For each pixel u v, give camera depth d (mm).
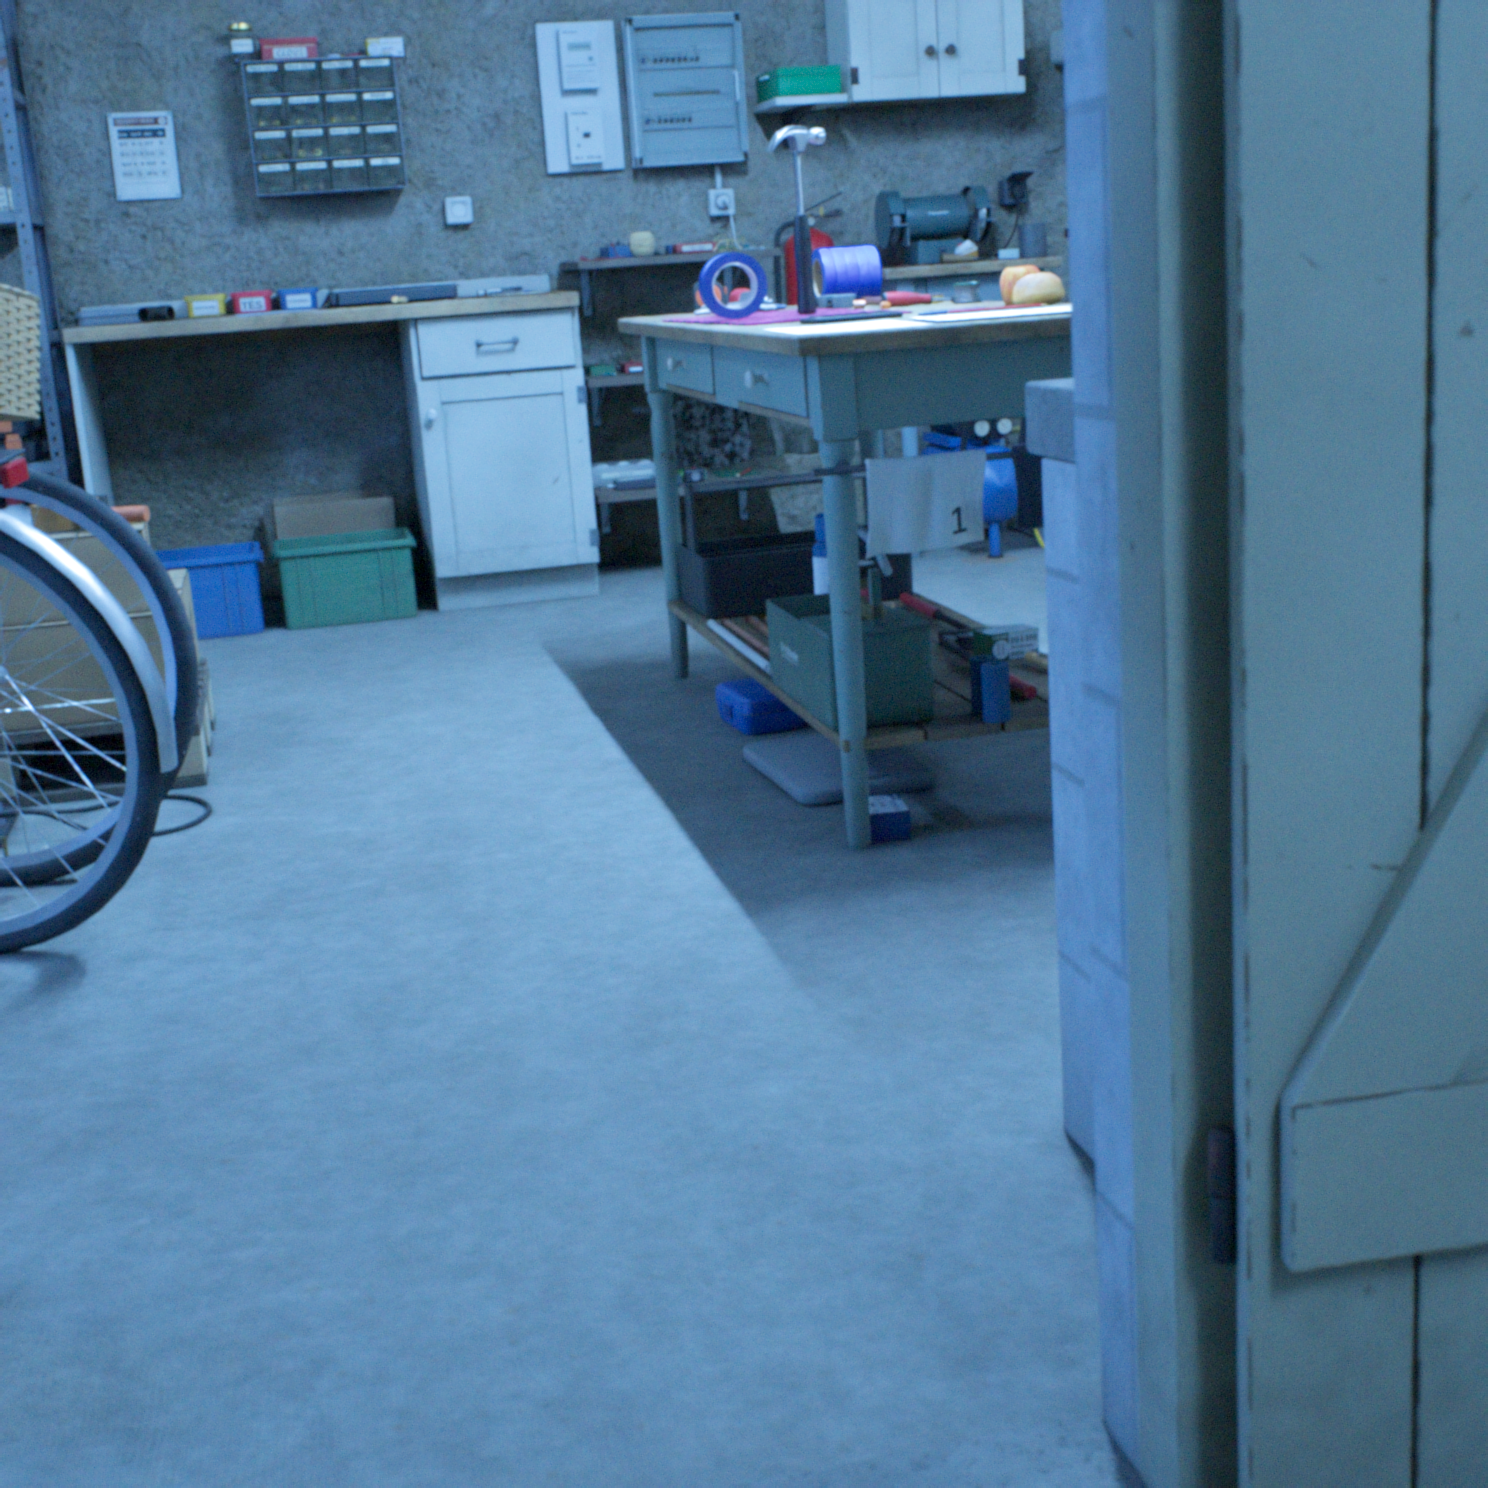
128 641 2721
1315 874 1287
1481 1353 1390
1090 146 1318
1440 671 1269
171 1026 2589
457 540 5546
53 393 5377
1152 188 1230
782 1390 1666
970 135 6196
